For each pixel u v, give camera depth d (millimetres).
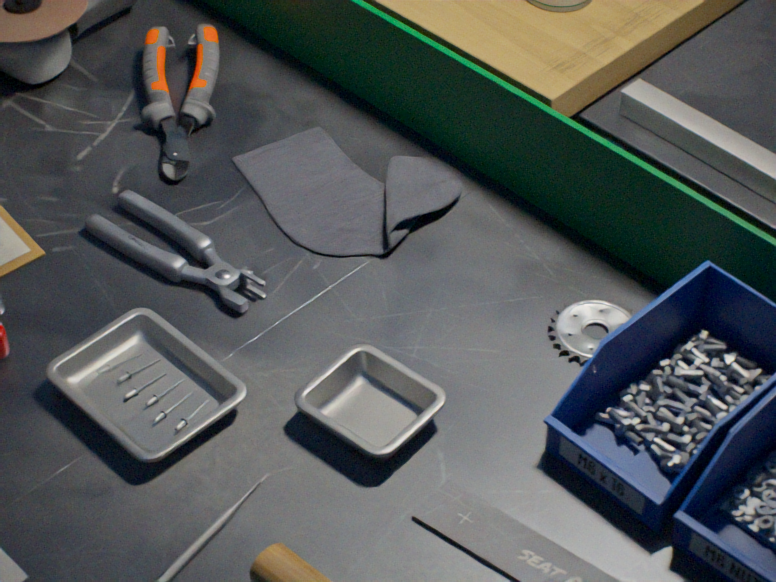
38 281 1275
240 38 1502
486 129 1321
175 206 1335
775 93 1427
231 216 1324
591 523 1094
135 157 1381
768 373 1180
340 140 1391
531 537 1082
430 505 1103
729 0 1571
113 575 1071
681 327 1192
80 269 1284
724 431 1073
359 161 1370
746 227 1154
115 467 1138
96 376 1195
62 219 1327
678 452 1131
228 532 1095
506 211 1321
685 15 1522
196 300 1256
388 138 1392
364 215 1317
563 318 1227
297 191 1340
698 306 1194
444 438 1151
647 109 1380
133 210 1320
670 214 1207
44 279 1276
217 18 1526
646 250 1249
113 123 1416
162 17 1530
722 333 1198
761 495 1091
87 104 1436
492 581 1062
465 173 1356
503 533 1085
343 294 1257
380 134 1396
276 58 1478
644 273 1266
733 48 1476
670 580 1058
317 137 1391
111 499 1117
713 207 1169
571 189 1280
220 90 1445
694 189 1402
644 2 1530
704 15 1549
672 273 1240
